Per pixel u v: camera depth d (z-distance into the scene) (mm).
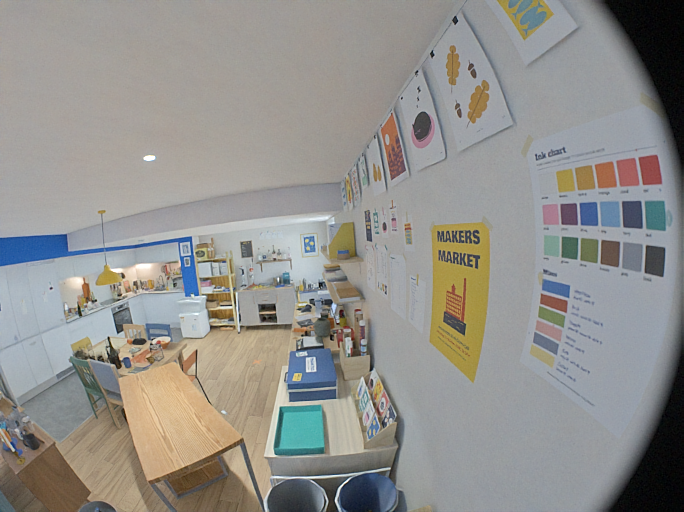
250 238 4956
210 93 666
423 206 721
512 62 175
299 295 4901
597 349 93
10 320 1719
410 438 770
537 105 168
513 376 287
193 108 741
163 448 776
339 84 675
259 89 689
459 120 401
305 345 1933
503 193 328
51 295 2592
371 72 587
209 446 825
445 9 244
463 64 300
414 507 529
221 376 3077
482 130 333
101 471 1133
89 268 3796
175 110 724
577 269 154
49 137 550
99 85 436
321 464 917
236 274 5074
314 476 872
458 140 431
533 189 240
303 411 1266
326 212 2603
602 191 88
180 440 846
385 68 555
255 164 1582
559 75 91
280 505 837
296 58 531
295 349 1960
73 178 1031
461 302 527
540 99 155
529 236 269
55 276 2720
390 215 1074
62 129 551
